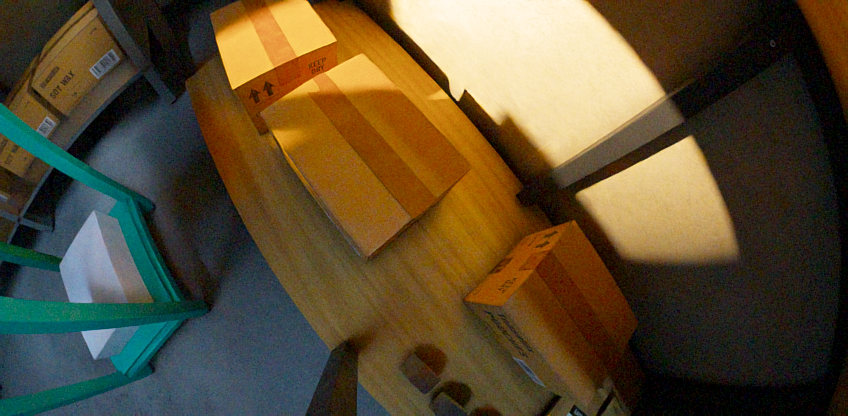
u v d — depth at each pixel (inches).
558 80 17.65
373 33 28.23
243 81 15.82
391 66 27.28
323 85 16.98
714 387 14.64
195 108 21.17
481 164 26.22
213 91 22.09
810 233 4.71
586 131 18.25
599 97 15.72
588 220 23.01
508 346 20.01
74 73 12.20
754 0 3.76
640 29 10.55
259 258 25.90
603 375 15.63
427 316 21.24
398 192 16.08
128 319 10.27
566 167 18.98
